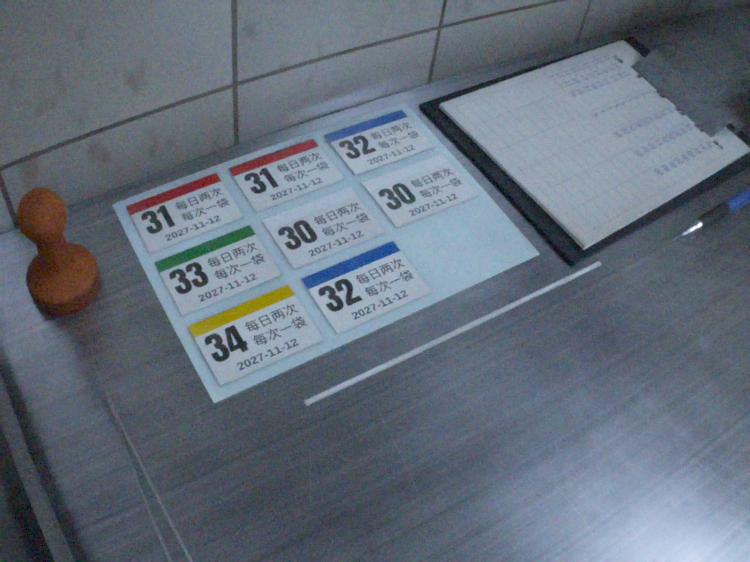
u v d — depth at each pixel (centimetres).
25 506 31.6
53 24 34.5
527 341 42.3
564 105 53.8
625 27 62.2
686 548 35.7
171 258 42.8
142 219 44.3
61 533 29.4
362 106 52.2
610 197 48.8
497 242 46.1
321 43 46.0
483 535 35.5
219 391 38.5
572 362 41.8
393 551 34.7
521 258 45.6
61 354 38.8
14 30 33.4
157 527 33.3
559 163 50.1
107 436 36.4
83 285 39.6
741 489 37.9
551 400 40.2
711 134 54.0
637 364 42.1
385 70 51.1
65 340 39.3
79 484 34.7
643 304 44.7
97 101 40.0
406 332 41.9
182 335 40.2
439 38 51.4
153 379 38.6
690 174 51.2
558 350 42.1
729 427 40.2
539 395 40.4
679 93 56.0
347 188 47.2
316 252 44.1
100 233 43.7
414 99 53.2
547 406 40.0
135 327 40.3
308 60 46.6
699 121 54.7
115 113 41.4
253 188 46.5
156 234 43.7
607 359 42.1
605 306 44.3
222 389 38.6
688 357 42.7
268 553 34.0
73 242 43.1
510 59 57.4
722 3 67.6
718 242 48.5
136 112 42.2
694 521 36.6
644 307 44.5
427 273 44.2
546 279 45.0
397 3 46.7
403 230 45.9
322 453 37.3
